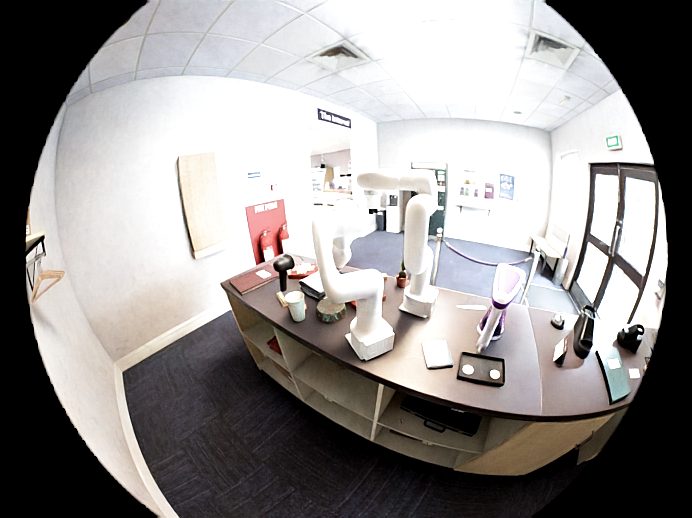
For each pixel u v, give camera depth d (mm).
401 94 2631
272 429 952
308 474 660
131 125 800
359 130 4034
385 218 5263
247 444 799
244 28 720
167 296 1563
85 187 539
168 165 1343
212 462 573
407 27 893
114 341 915
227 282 1119
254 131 2096
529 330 557
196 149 1558
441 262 3306
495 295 491
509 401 332
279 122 2363
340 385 902
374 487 568
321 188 11192
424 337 661
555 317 522
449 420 586
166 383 1067
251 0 397
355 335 607
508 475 329
